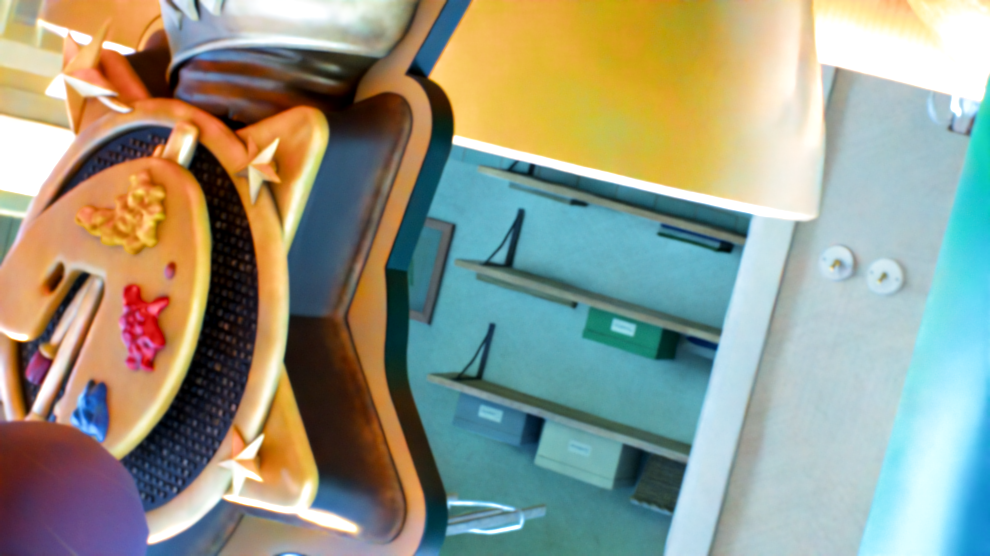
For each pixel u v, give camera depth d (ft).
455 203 28.614
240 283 1.299
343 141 1.289
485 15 1.659
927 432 1.188
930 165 13.810
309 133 1.277
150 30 1.471
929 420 1.189
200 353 1.315
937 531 1.154
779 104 1.792
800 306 14.098
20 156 3.161
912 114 13.856
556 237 28.102
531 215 28.230
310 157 1.277
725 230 26.850
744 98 1.754
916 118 13.846
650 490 26.830
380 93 1.316
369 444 1.287
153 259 1.308
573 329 28.000
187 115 1.336
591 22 1.680
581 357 27.955
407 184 1.301
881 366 13.903
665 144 1.703
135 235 1.314
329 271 1.313
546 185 27.189
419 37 1.307
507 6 1.664
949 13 1.558
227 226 1.311
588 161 1.673
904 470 1.207
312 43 1.302
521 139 1.657
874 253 13.930
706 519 14.248
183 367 1.290
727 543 14.248
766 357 14.173
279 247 1.277
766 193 1.783
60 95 1.412
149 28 1.472
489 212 28.440
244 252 1.299
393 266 1.309
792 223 14.073
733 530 14.235
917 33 2.498
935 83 2.538
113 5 1.751
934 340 1.210
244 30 1.308
